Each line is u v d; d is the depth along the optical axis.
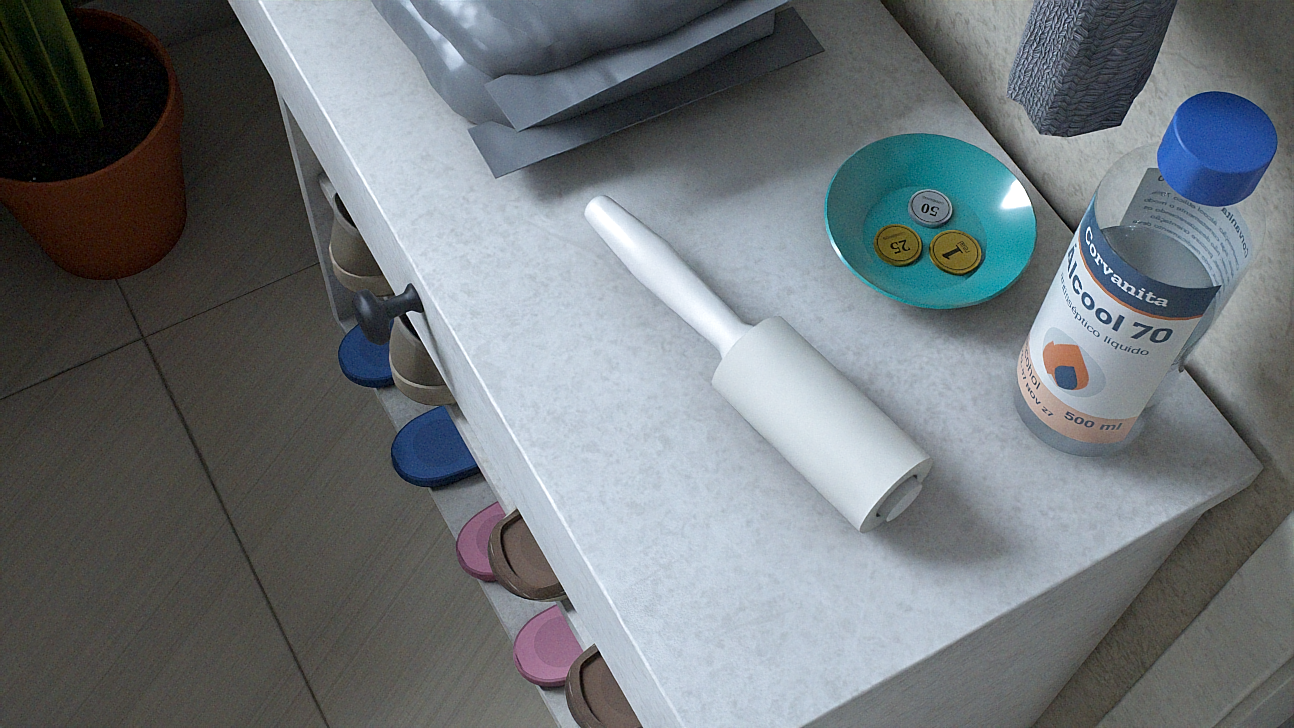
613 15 0.796
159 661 1.390
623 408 0.780
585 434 0.773
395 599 1.426
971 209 0.841
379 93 0.873
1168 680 0.959
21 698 1.369
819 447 0.728
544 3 0.797
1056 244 0.838
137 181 1.439
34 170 1.428
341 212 1.153
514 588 1.082
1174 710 0.968
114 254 1.534
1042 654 0.937
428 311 0.892
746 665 0.717
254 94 1.706
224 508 1.467
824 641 0.724
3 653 1.388
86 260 1.537
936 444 0.776
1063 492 0.766
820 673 0.716
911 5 0.919
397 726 1.369
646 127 0.867
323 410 1.519
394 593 1.429
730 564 0.741
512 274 0.817
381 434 1.508
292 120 1.207
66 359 1.537
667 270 0.781
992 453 0.775
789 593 0.735
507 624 1.315
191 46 1.737
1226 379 0.799
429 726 1.370
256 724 1.365
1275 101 0.683
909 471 0.718
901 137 0.842
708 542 0.746
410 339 1.104
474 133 0.836
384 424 1.514
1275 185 0.706
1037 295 0.822
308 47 0.888
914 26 0.926
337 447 1.500
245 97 1.704
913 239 0.828
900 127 0.874
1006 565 0.746
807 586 0.737
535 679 1.274
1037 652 0.922
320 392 1.528
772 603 0.732
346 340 1.424
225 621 1.410
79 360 1.537
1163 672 0.961
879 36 0.906
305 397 1.525
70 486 1.470
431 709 1.377
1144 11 0.594
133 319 1.562
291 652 1.400
